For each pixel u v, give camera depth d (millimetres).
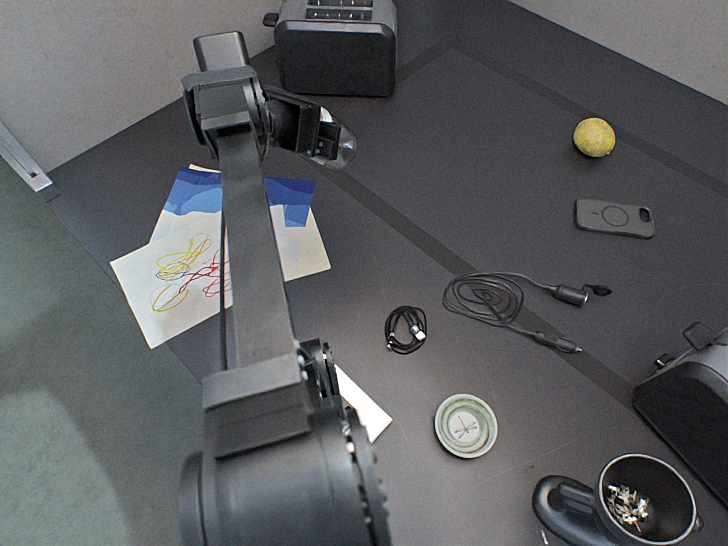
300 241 915
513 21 1295
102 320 1697
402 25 1285
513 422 740
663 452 717
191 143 1053
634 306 845
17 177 2047
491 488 691
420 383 772
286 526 187
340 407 615
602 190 984
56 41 870
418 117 1097
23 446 1474
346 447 200
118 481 1422
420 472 702
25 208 1959
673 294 857
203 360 791
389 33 994
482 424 729
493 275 873
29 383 1577
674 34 1108
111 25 922
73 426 1505
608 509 539
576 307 844
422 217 947
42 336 1664
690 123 1088
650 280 873
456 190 984
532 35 1262
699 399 621
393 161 1026
